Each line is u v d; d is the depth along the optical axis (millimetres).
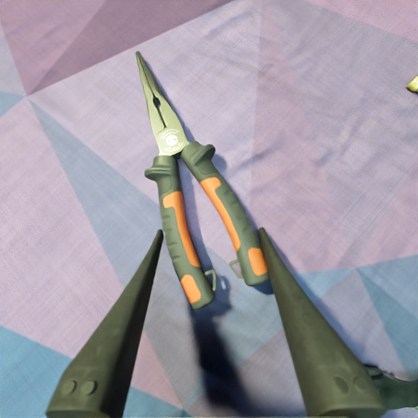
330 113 194
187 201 188
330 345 90
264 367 164
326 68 202
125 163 197
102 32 222
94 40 221
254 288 174
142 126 202
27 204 195
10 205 196
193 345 169
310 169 187
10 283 185
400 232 175
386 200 179
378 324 165
